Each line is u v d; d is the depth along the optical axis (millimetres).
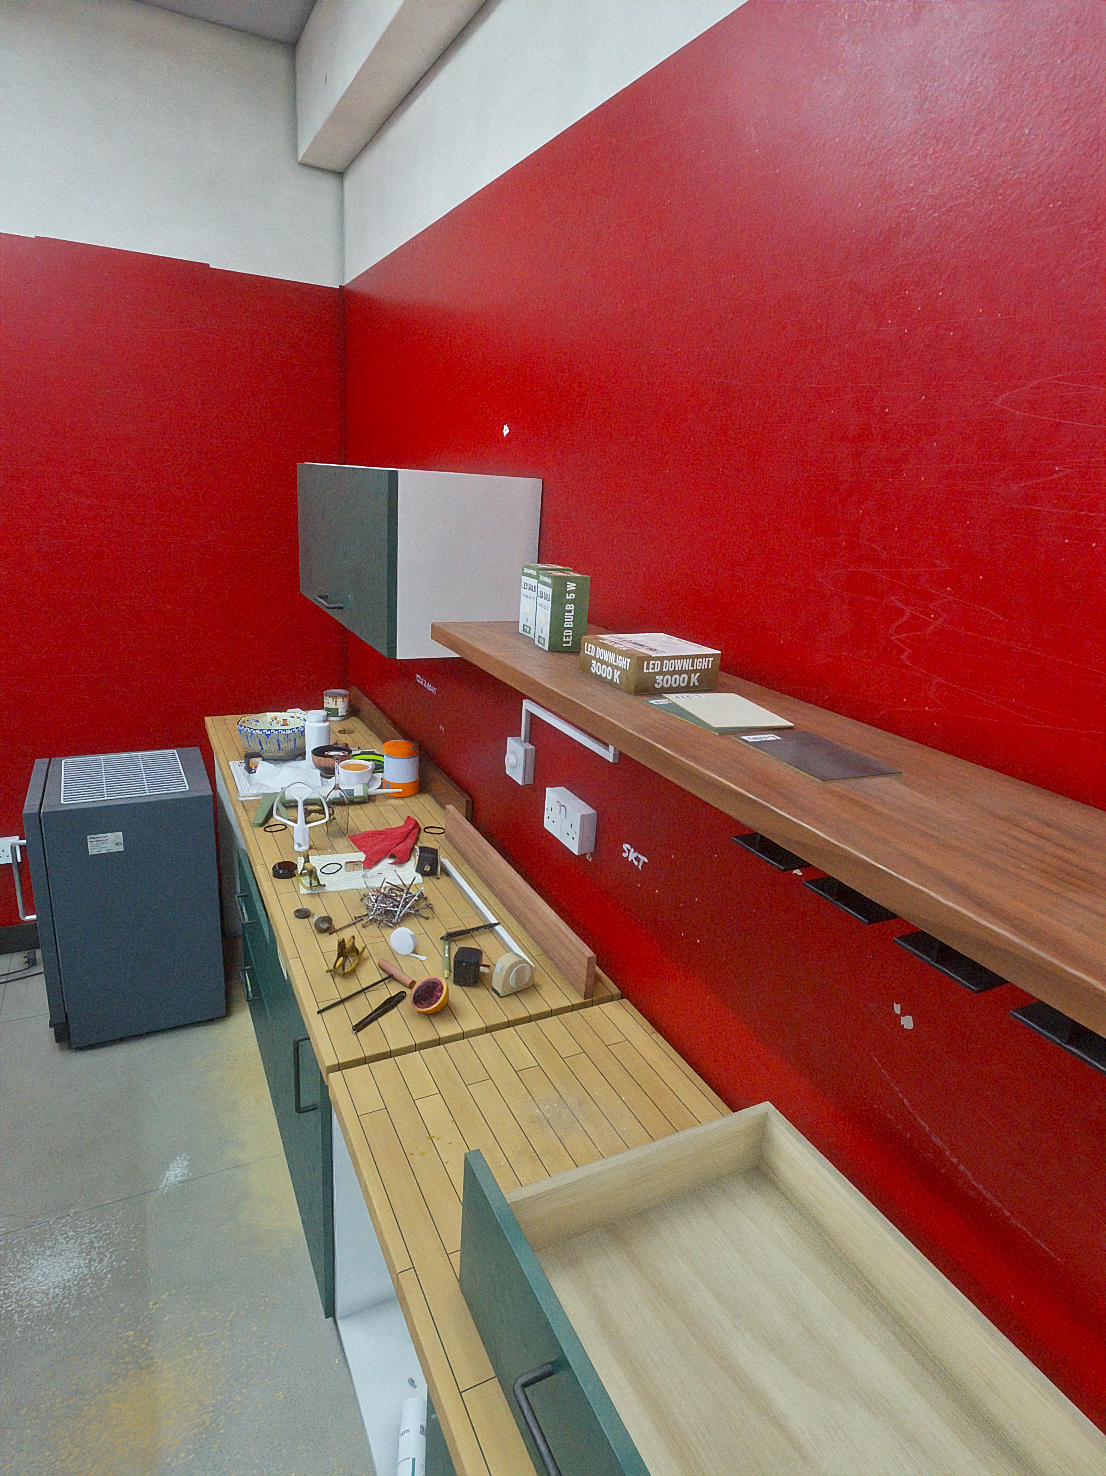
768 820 705
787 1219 1021
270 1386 1695
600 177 1401
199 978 2687
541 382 1649
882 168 903
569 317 1531
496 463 1873
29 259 2510
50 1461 1544
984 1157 887
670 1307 901
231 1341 1776
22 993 2852
